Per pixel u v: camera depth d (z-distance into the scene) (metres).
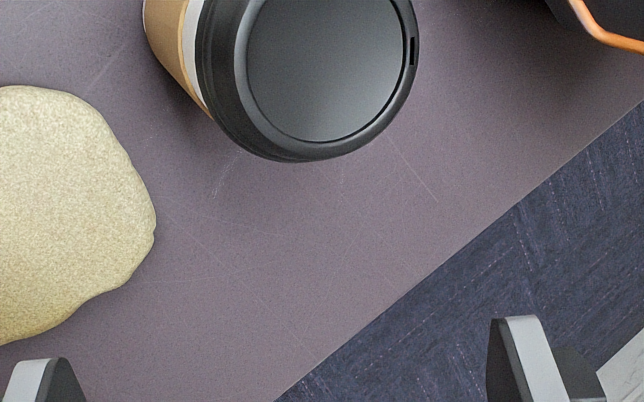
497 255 1.739
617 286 2.016
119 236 0.268
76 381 0.125
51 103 0.239
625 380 2.039
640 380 2.024
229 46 0.185
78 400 0.125
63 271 0.265
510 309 1.825
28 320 0.268
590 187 1.827
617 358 2.104
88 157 0.249
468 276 1.713
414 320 1.672
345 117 0.209
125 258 0.274
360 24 0.201
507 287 1.793
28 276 0.260
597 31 0.263
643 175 1.916
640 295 2.085
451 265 1.674
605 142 1.800
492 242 1.717
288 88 0.198
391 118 0.213
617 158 1.842
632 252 2.000
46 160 0.243
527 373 0.109
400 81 0.211
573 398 0.110
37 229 0.253
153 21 0.244
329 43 0.199
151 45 0.259
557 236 1.824
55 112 0.239
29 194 0.246
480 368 1.841
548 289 1.873
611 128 1.795
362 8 0.200
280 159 0.212
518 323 0.117
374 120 0.212
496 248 1.730
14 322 0.266
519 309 1.842
